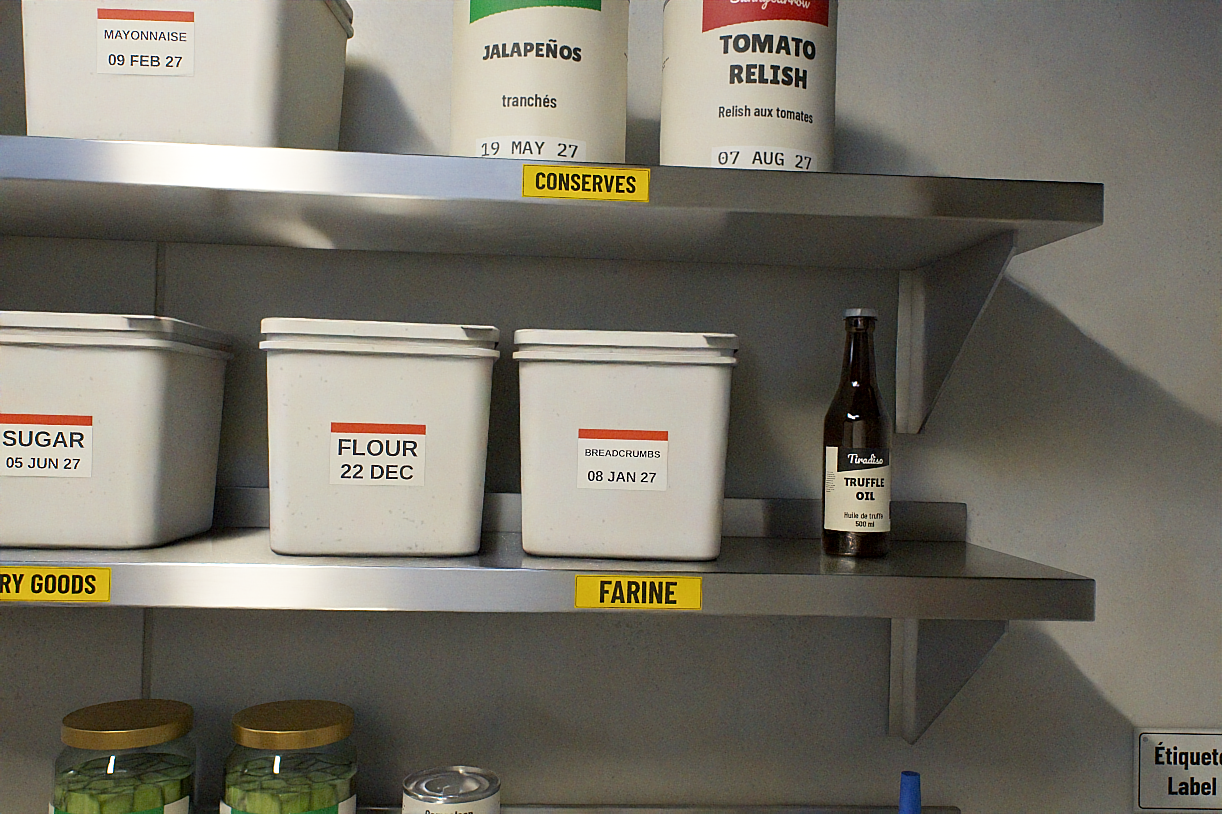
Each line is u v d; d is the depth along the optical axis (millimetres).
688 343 892
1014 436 1155
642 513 900
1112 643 1159
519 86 895
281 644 1100
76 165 818
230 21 849
